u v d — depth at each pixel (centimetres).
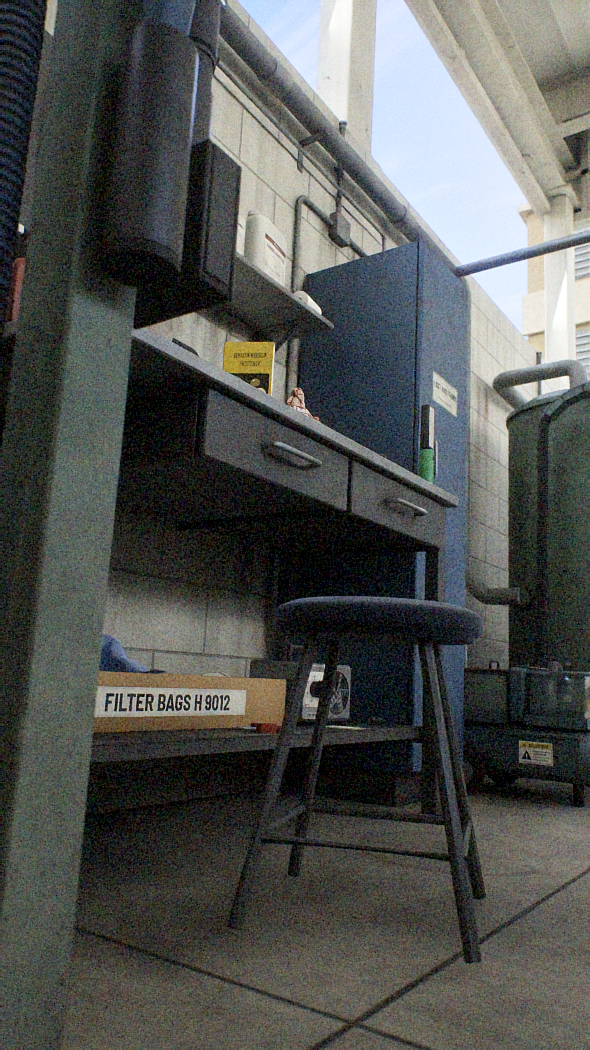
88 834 167.5
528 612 359.9
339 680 201.2
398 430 246.4
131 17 79.0
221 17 237.0
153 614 209.7
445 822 105.6
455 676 252.1
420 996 90.2
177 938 105.4
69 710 66.8
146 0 74.5
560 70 610.9
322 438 167.8
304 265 285.1
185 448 138.8
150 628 208.4
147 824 181.4
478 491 414.2
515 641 367.3
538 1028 83.5
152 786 205.2
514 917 123.2
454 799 106.4
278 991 89.5
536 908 129.0
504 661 429.2
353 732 184.0
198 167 81.1
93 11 76.6
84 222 71.9
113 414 73.3
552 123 608.0
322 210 298.5
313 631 115.7
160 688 153.3
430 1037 80.0
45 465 67.4
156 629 210.3
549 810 234.8
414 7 448.5
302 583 256.5
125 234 68.1
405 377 248.6
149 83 71.0
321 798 234.2
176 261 70.4
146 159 69.5
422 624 111.1
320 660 247.0
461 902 101.2
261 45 251.1
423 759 210.4
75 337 70.1
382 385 253.1
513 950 107.8
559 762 247.5
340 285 271.0
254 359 169.2
